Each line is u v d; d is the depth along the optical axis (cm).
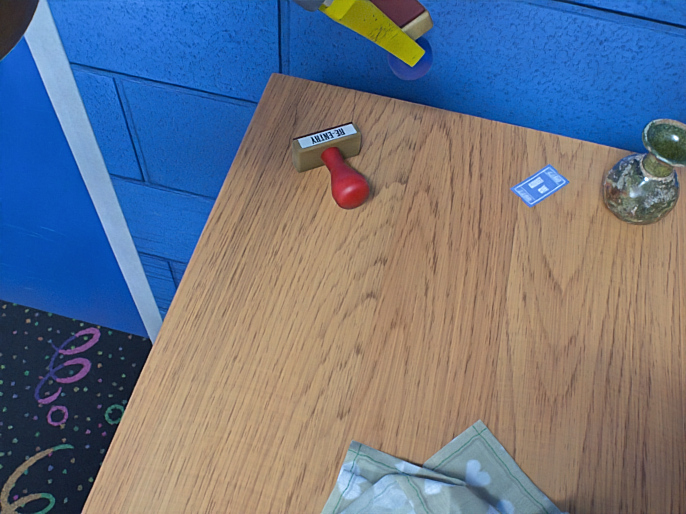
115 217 104.6
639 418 49.0
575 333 52.4
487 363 50.7
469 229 57.1
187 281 52.9
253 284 53.1
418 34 41.7
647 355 51.8
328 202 57.7
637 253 56.8
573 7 57.0
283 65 70.4
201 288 52.6
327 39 66.2
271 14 65.3
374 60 67.0
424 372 50.0
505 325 52.5
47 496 129.5
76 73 79.1
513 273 55.0
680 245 57.6
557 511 44.6
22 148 97.9
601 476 46.6
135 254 113.2
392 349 50.8
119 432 46.3
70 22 72.5
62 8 71.0
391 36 39.4
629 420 48.9
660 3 54.8
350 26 35.3
